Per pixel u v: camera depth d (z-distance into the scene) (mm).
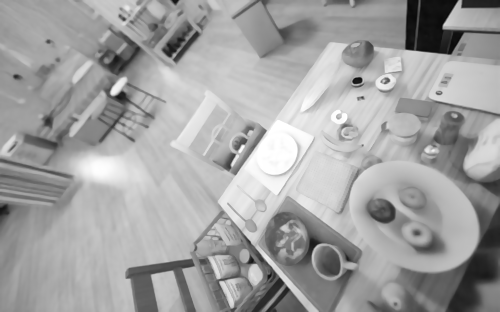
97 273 2213
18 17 4231
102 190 2992
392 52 872
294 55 2286
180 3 3814
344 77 934
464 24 669
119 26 3347
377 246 546
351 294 578
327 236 668
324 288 609
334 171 756
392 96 784
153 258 1928
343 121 806
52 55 4757
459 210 511
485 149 488
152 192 2396
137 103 3866
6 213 4511
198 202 1976
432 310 493
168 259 1837
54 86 4862
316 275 634
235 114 1392
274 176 867
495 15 634
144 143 3027
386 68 836
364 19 2020
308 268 653
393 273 556
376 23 1922
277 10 2923
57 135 3709
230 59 2932
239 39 3075
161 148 2738
